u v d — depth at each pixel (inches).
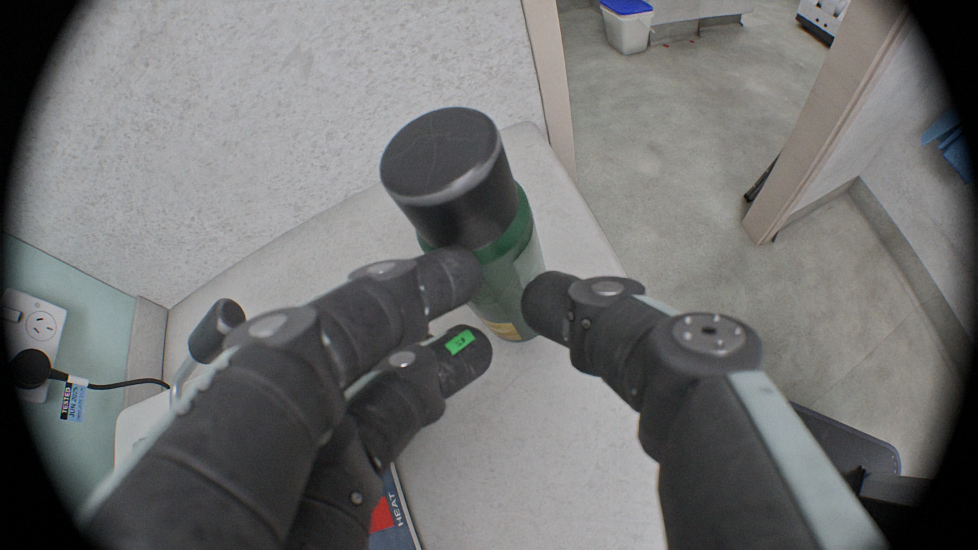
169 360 13.53
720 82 57.57
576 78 65.72
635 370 2.88
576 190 12.14
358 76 9.98
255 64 8.02
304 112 10.28
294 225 14.53
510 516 7.89
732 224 44.70
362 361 3.02
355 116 11.27
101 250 9.91
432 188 4.23
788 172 30.20
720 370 2.08
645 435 2.70
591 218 11.45
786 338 35.72
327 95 10.12
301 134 10.96
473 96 12.22
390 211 13.39
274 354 2.11
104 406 9.17
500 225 5.28
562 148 15.79
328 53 8.85
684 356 2.32
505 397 9.45
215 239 13.08
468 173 4.21
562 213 11.56
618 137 56.33
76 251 9.08
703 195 47.89
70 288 9.09
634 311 3.33
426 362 4.19
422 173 4.37
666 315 3.12
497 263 5.73
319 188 13.39
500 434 9.02
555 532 7.42
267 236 14.38
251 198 12.27
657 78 61.29
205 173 10.25
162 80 6.68
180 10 5.42
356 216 13.77
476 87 11.91
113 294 11.74
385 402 3.53
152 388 12.14
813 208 39.62
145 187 9.15
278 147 10.96
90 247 9.43
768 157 47.64
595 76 64.91
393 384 3.79
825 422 22.36
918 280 28.27
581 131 58.67
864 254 35.64
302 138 11.12
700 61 61.57
